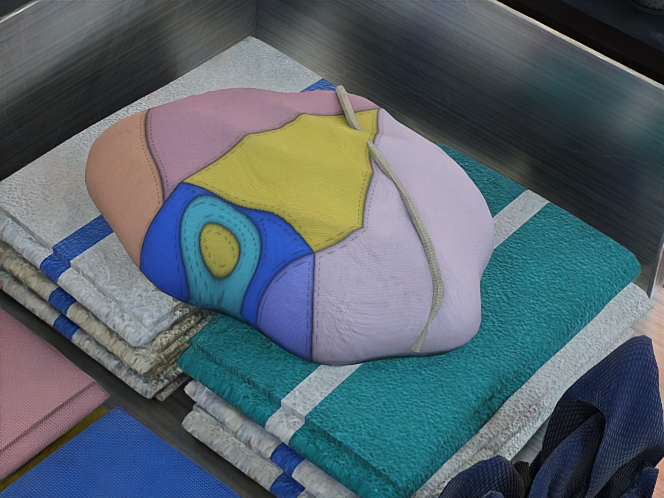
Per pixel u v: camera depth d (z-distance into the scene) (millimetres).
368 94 1038
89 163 869
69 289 849
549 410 858
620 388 725
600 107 895
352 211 783
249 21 1074
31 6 895
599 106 895
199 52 1046
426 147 826
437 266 779
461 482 727
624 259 871
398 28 980
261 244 789
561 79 904
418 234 783
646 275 945
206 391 825
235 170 800
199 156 813
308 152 800
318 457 768
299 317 781
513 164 975
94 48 958
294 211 779
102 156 854
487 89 953
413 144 821
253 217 789
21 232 876
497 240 873
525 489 782
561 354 843
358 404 783
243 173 798
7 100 919
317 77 978
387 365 802
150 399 868
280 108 825
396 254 778
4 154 942
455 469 789
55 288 876
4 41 892
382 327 783
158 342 843
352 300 775
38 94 939
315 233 776
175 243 805
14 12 888
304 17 1041
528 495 728
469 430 783
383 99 1030
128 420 824
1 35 888
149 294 837
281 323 790
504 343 817
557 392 845
